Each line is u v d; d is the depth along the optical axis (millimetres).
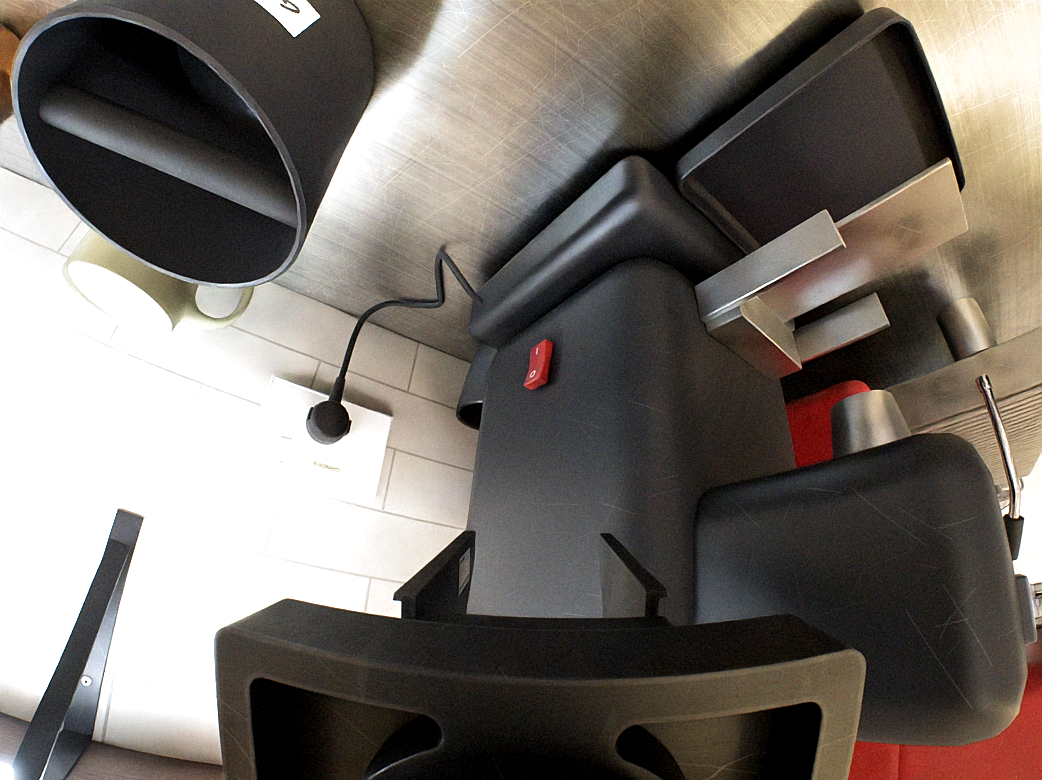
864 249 175
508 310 315
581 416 209
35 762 103
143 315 290
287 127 130
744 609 119
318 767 55
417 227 329
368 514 379
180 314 274
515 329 333
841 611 91
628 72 201
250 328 382
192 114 219
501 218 312
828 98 173
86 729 174
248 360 370
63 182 148
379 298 420
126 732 192
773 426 225
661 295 208
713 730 50
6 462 216
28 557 204
